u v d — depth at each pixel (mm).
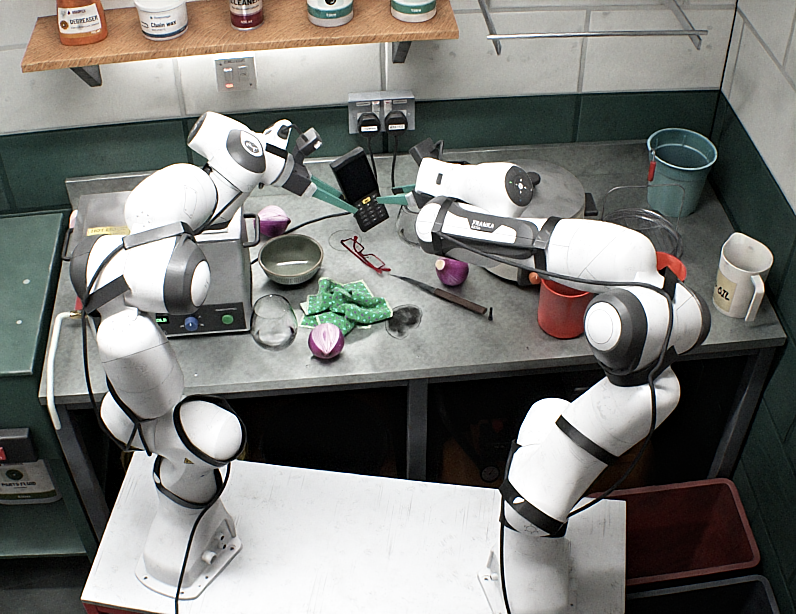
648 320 1442
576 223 1592
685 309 1490
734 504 2429
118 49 1973
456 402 2617
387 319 2172
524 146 2458
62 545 2557
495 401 3107
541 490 1600
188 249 1523
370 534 1999
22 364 2058
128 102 2270
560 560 1829
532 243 1596
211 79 2254
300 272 2263
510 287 2240
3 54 2142
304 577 1929
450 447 2685
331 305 2165
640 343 1439
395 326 2156
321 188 2082
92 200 2049
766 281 2246
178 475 1767
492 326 2156
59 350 2109
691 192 2351
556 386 2524
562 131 2451
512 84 2345
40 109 2251
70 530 2591
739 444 2413
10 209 2434
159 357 1557
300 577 1929
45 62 1950
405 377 2084
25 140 2303
